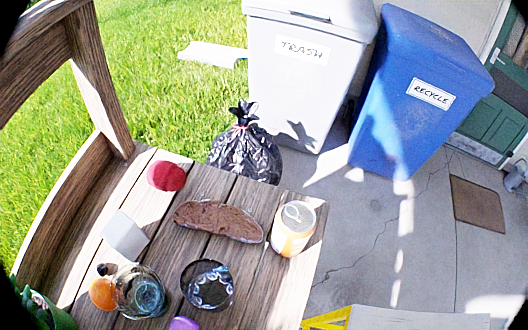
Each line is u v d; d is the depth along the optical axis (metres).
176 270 0.432
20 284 0.268
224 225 0.487
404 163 1.507
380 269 1.296
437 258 1.341
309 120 1.486
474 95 0.950
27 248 0.304
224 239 0.483
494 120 1.595
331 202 1.545
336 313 0.623
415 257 1.346
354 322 0.500
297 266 0.464
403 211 1.545
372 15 0.964
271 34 1.107
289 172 1.650
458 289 1.197
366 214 1.513
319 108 1.390
